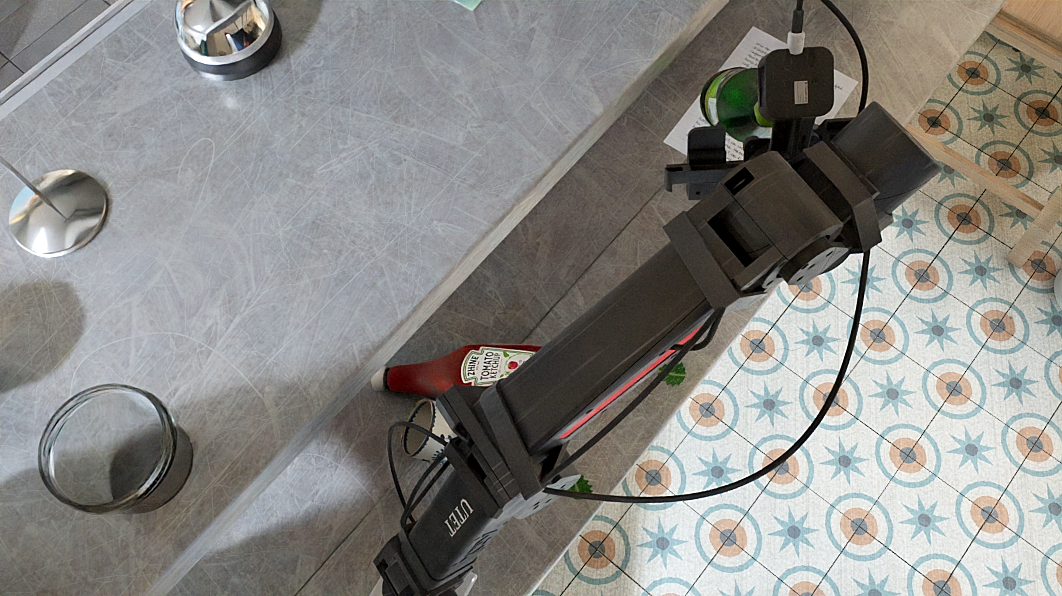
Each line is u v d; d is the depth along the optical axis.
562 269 1.091
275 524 0.978
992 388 1.950
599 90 0.704
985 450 1.897
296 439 0.605
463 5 0.738
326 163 0.683
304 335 0.628
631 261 1.094
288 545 0.969
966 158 1.964
